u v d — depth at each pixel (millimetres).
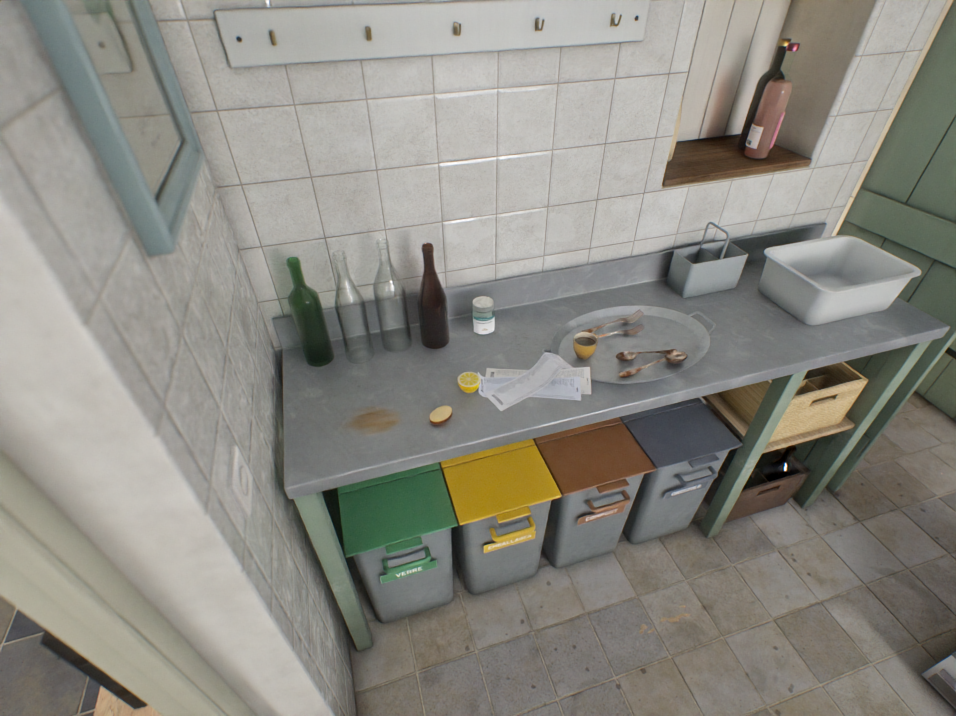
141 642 671
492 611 1717
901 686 1544
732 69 1588
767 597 1748
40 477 534
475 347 1384
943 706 1505
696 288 1548
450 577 1627
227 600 771
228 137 1050
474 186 1276
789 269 1435
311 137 1096
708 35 1500
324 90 1049
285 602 944
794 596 1750
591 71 1187
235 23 926
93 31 580
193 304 766
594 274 1555
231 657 878
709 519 1874
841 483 2027
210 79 981
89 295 469
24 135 422
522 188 1319
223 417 797
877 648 1624
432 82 1100
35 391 474
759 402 1646
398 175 1202
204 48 950
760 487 1857
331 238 1248
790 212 1660
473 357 1351
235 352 956
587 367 1255
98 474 554
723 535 1927
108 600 618
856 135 1544
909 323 1449
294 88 1031
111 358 484
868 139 1568
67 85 507
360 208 1223
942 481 2112
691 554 1870
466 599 1749
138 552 648
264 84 1012
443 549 1486
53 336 448
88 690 1555
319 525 1164
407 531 1385
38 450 514
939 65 1420
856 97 1458
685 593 1759
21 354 449
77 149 507
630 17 1121
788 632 1660
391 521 1409
